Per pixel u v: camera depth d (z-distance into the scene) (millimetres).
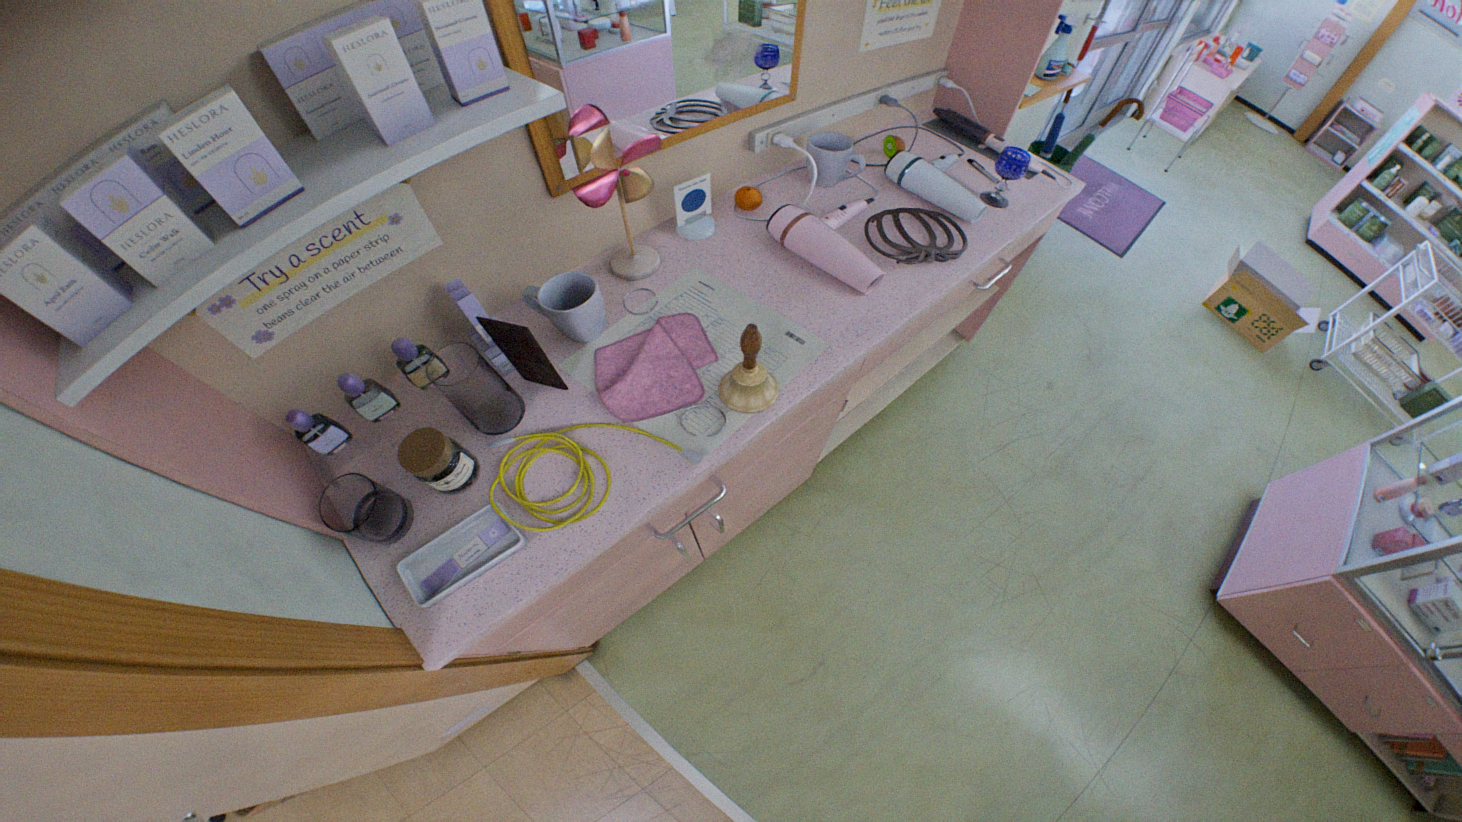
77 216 199
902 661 1277
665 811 1066
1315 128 3162
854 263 773
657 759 1138
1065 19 1003
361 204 495
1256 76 3285
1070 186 1005
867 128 1070
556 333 766
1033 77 1192
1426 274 1187
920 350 1318
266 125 353
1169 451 1602
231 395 523
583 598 803
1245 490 1520
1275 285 1820
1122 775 1071
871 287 813
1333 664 947
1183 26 2200
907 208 908
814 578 1394
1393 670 769
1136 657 1250
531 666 894
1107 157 2593
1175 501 1504
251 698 294
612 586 872
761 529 1464
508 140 569
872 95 949
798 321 783
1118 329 1879
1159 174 2559
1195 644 1255
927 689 1236
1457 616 665
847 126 1017
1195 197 2469
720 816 1063
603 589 846
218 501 398
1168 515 1479
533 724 1167
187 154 238
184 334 426
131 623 203
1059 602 1348
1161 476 1552
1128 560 1406
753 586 1381
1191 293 2022
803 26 695
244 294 457
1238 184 2639
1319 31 2313
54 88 181
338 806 981
